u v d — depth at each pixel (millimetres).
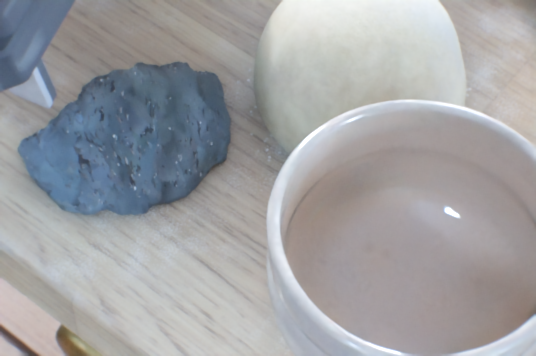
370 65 622
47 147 646
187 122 654
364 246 624
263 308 629
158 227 652
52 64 706
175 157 651
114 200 647
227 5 730
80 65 706
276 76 644
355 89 622
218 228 652
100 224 653
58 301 646
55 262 641
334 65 624
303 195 587
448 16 666
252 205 660
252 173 670
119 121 638
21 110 689
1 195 661
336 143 585
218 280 637
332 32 628
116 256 643
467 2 734
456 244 622
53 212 656
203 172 659
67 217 655
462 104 663
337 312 606
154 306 628
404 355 517
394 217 627
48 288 642
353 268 619
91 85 644
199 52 712
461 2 733
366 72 621
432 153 605
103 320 626
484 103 696
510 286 605
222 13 727
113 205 649
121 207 650
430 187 623
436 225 626
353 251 622
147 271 639
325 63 626
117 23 722
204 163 658
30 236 648
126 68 705
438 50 637
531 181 577
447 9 731
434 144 599
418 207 627
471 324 604
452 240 623
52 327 1337
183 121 654
